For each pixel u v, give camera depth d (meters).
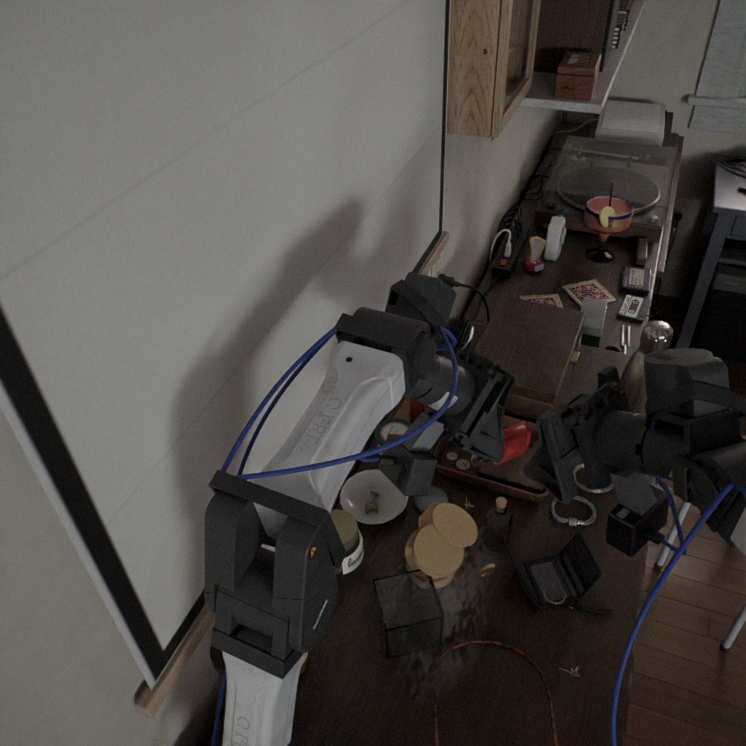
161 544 0.669
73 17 0.437
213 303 0.662
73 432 0.519
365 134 0.919
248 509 0.522
